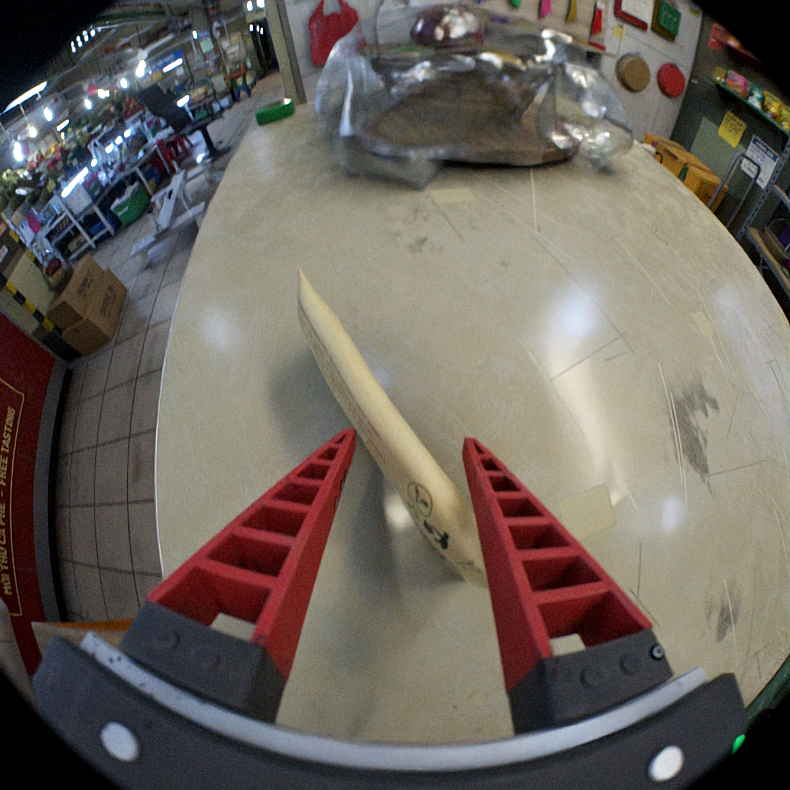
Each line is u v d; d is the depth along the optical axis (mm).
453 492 102
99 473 1006
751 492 128
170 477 166
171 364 200
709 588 110
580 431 163
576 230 232
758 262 970
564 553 58
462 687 112
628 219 243
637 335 186
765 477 129
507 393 175
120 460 1030
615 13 429
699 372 171
